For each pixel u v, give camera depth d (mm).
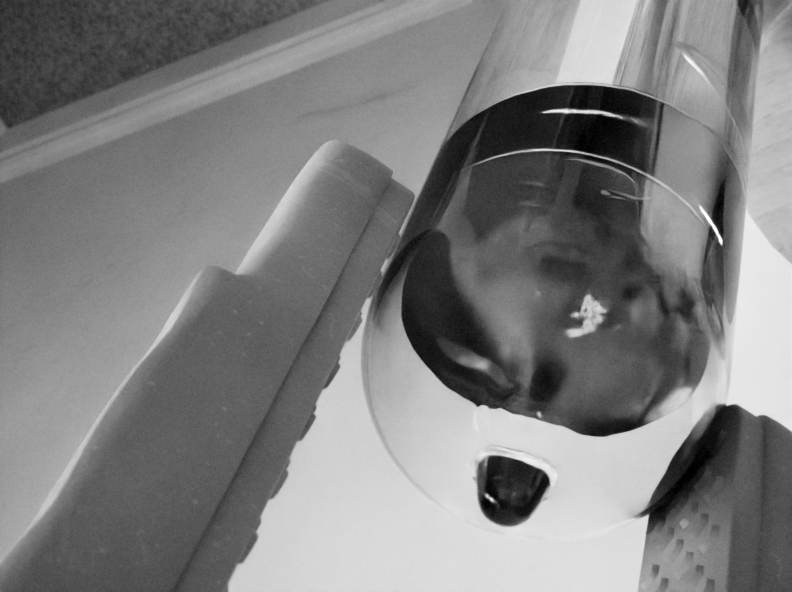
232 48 1281
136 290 942
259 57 1235
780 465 170
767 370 468
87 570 110
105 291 965
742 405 476
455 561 557
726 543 156
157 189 1098
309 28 1225
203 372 132
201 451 124
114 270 991
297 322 143
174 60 1330
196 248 958
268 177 1012
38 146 1298
